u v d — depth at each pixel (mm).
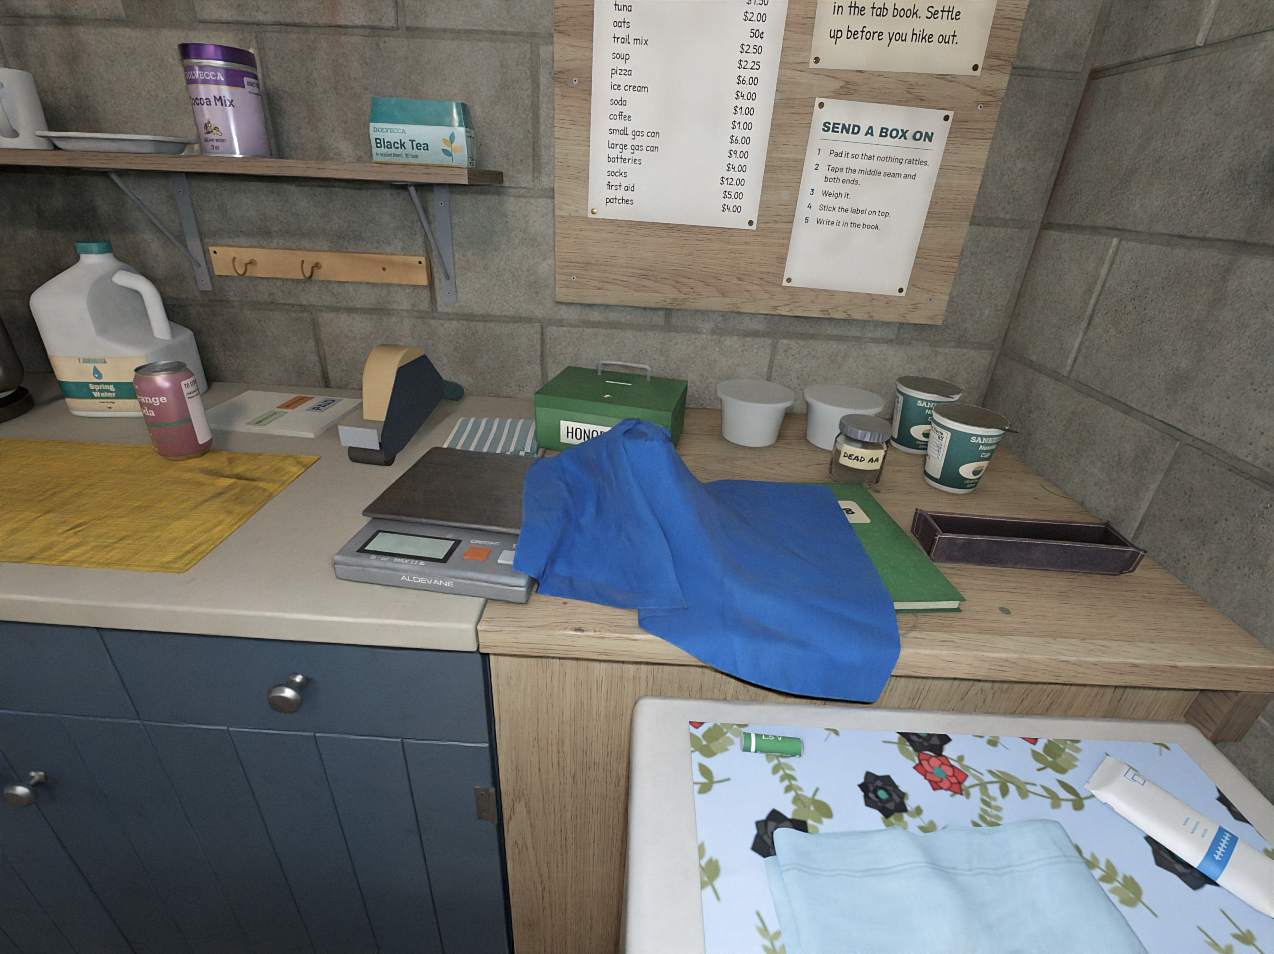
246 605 525
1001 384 993
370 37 828
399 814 689
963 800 442
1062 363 851
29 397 892
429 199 923
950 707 589
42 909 817
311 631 524
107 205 935
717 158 852
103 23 829
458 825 695
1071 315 837
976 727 506
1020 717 519
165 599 525
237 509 666
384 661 579
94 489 687
